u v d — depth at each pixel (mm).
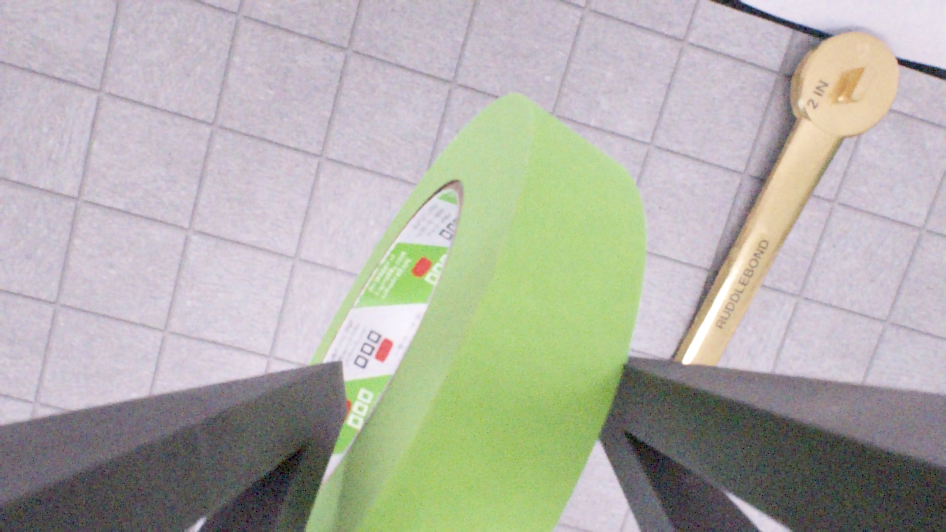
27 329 377
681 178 394
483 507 77
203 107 366
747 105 390
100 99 361
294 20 362
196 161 370
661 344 410
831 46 359
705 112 389
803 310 414
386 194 381
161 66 361
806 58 365
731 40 383
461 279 89
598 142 387
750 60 386
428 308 97
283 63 365
